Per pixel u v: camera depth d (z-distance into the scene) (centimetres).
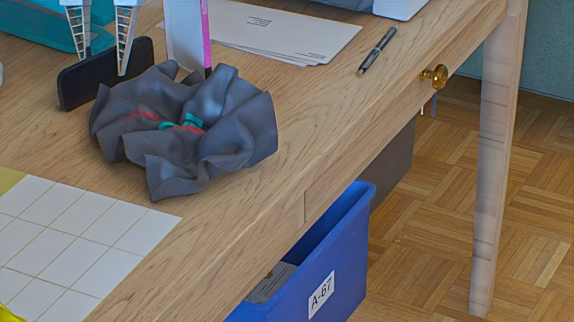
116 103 127.4
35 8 149.9
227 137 121.8
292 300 193.7
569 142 270.0
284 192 120.7
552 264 231.8
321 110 134.1
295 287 193.4
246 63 143.8
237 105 125.5
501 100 194.2
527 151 267.0
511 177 258.2
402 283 227.8
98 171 124.1
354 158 144.8
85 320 103.8
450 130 275.2
